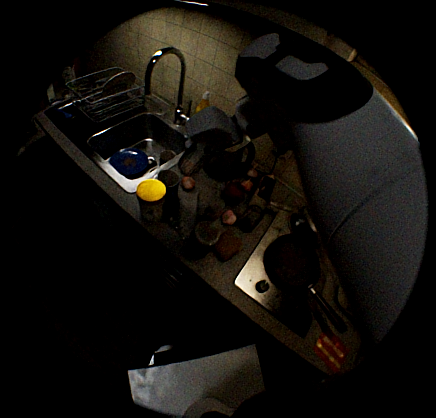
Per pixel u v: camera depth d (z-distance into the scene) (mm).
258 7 295
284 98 139
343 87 103
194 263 577
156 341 1137
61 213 1406
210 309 937
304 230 689
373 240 80
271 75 160
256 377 543
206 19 608
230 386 513
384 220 77
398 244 69
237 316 716
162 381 480
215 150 512
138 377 469
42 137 879
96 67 1176
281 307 563
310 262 661
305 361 503
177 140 935
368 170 93
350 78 103
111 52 1001
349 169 102
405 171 79
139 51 878
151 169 921
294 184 857
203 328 1251
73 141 704
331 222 110
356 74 103
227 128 381
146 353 771
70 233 1347
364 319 82
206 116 353
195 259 584
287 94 134
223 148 481
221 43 647
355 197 95
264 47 203
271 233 705
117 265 1327
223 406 457
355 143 102
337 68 111
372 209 85
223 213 679
